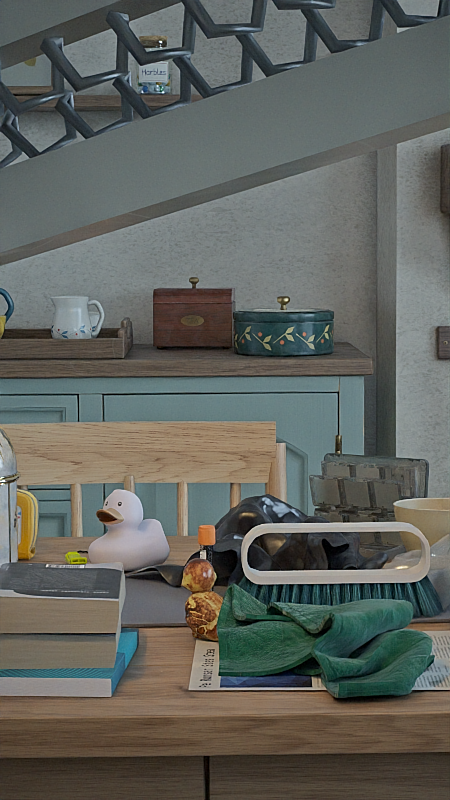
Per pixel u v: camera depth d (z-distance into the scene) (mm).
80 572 1844
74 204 225
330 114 207
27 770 1694
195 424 2609
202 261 4114
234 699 1683
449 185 3651
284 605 1871
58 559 2358
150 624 1972
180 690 1715
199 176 216
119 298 4115
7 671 1717
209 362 3658
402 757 1706
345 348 3933
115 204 222
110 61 4072
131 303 4117
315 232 4117
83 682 1691
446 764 1708
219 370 3660
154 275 4113
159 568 2171
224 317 3911
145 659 1833
